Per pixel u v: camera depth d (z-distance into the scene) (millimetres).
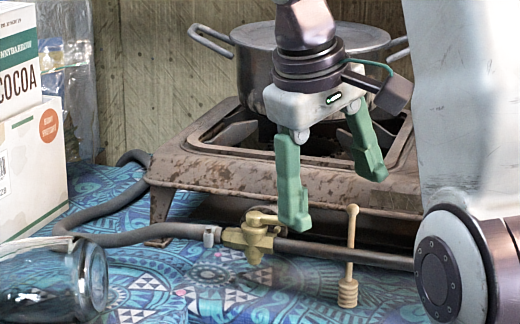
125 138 1306
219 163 929
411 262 803
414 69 467
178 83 1245
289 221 762
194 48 1219
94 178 1191
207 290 884
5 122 937
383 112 1067
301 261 949
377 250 978
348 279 846
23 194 986
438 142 443
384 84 682
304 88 708
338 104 735
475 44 410
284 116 721
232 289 885
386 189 873
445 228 422
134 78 1265
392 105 687
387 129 1103
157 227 883
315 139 1067
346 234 940
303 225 760
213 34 1047
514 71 407
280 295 874
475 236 409
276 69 726
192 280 902
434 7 439
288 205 755
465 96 413
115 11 1242
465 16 414
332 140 1058
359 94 748
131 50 1252
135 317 832
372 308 849
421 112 456
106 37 1260
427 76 453
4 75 953
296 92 712
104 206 1060
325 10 703
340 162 903
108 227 1035
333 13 1137
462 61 419
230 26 1190
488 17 410
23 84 992
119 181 1180
